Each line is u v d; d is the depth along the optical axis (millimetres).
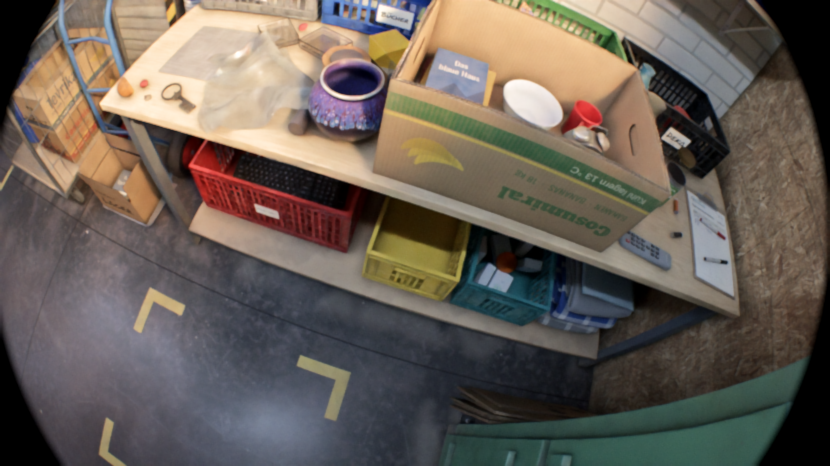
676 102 1109
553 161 578
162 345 1254
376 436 1282
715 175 1024
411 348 1467
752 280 774
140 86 720
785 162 682
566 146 543
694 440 285
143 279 1352
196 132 718
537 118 874
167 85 734
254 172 1431
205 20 887
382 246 1450
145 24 1284
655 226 827
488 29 785
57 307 1159
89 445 934
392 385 1386
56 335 1101
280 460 1166
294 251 1390
